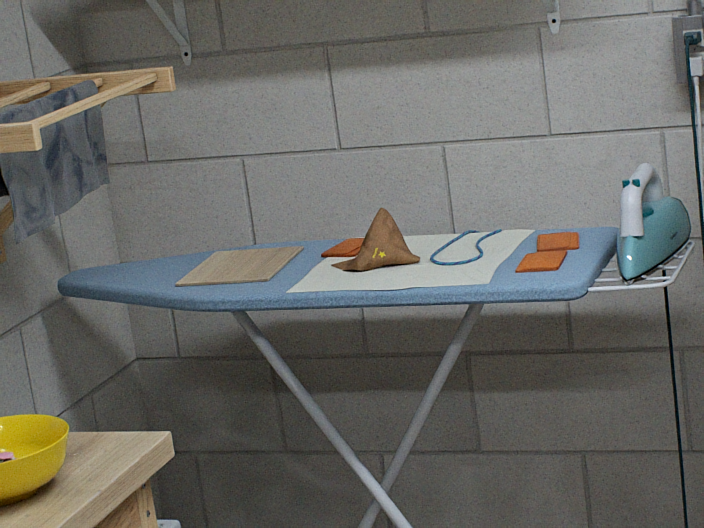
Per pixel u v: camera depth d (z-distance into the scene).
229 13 3.288
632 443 3.259
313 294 2.846
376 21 3.195
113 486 2.175
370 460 3.453
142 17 3.350
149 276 3.103
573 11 3.069
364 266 2.924
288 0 3.241
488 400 3.332
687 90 3.041
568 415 3.286
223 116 3.351
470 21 3.137
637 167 2.864
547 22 3.090
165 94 3.379
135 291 3.022
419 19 3.167
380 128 3.251
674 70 3.039
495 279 2.776
